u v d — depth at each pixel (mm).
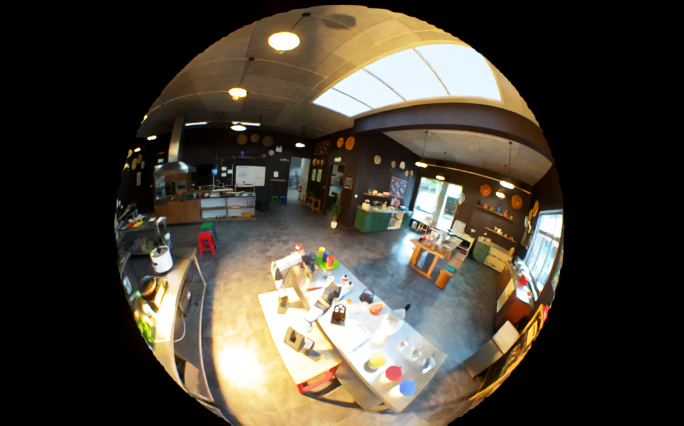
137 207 2091
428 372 559
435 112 1850
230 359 878
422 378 525
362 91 2110
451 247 3090
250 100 2487
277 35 364
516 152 1509
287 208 6734
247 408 420
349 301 1161
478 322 1615
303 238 4015
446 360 1106
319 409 645
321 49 1019
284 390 776
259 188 6444
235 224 4028
